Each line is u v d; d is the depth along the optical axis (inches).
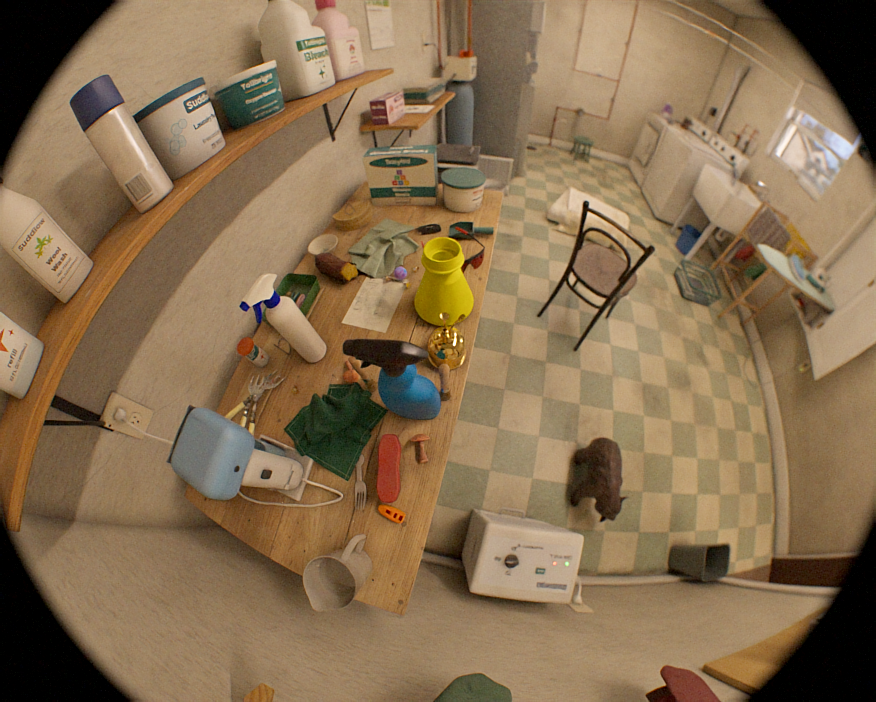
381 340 13.15
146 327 14.41
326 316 27.17
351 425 21.00
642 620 18.48
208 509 17.37
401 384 15.39
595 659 12.48
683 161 67.61
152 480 14.94
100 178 7.70
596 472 40.55
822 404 28.68
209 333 21.10
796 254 30.75
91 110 3.52
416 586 27.51
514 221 88.61
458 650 14.61
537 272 76.16
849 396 20.28
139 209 8.79
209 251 19.11
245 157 19.30
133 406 13.50
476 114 75.34
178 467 10.36
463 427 55.55
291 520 17.56
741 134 51.97
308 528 17.32
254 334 27.39
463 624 19.45
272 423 21.64
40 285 5.58
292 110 14.87
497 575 25.42
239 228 21.77
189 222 16.18
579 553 25.79
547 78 94.94
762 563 28.15
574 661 12.66
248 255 23.95
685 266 72.67
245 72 10.80
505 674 11.52
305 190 29.51
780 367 46.24
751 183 55.17
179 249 16.01
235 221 21.01
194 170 10.95
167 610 7.04
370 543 16.91
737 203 50.07
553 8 62.70
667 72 67.02
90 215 7.94
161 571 9.85
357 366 18.67
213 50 10.40
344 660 10.53
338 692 7.42
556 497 47.17
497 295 72.25
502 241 83.23
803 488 27.83
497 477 50.11
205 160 11.36
